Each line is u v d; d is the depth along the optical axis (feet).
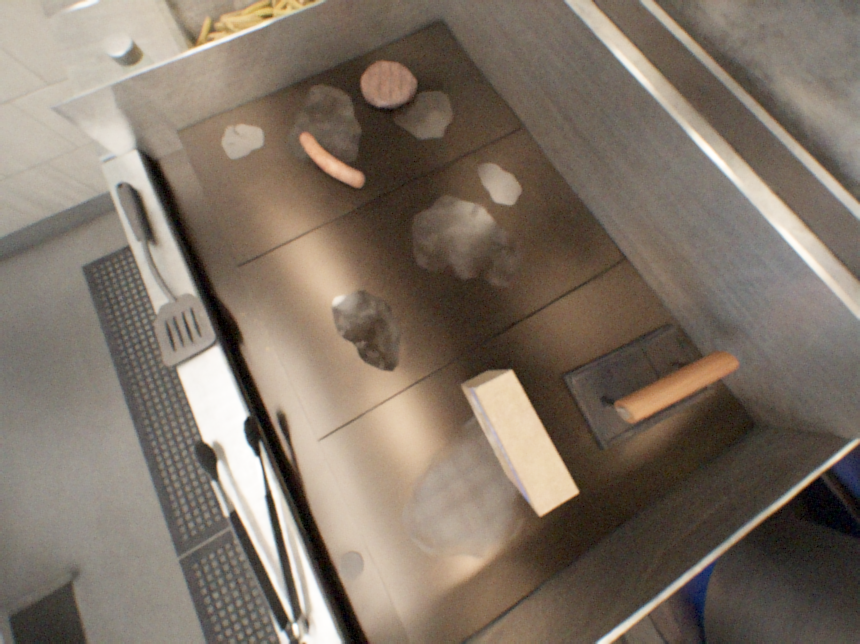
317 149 1.409
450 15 1.625
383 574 1.075
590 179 1.345
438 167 1.482
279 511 1.118
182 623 3.427
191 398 1.209
